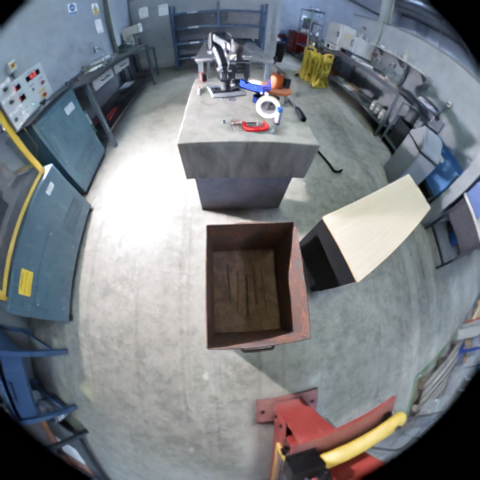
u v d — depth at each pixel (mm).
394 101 1398
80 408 492
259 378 805
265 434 556
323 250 846
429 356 559
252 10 1895
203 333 955
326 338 905
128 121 2037
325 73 2394
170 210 1364
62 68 1035
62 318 800
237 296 1059
